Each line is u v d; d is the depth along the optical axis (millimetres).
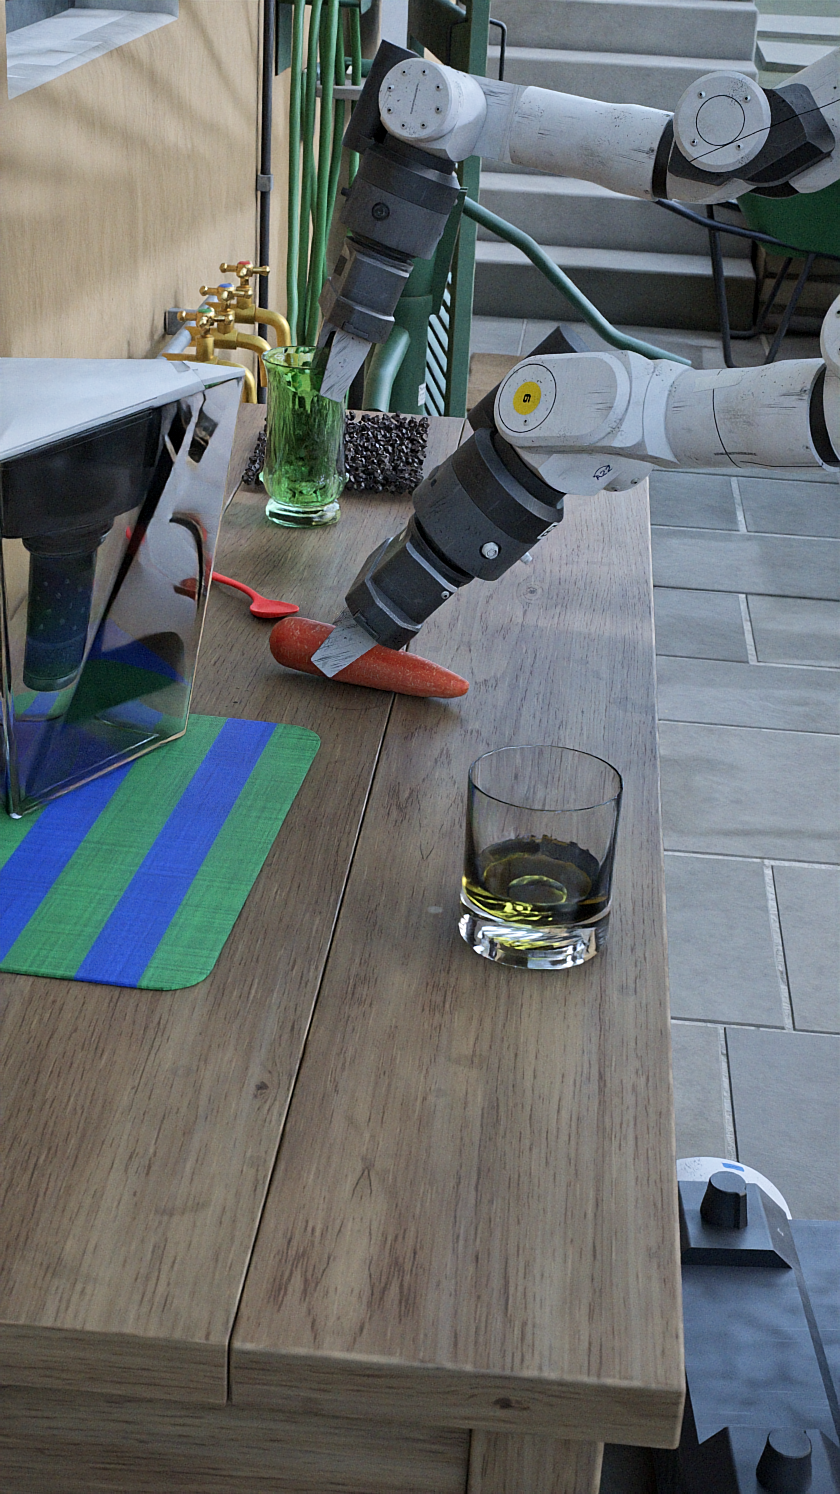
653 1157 1035
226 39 2903
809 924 3033
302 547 1846
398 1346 900
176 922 1221
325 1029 1128
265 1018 1135
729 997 2832
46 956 1178
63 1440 974
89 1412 966
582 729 1511
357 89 3580
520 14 7294
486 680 1587
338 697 1543
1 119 1830
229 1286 930
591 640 1674
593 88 7086
